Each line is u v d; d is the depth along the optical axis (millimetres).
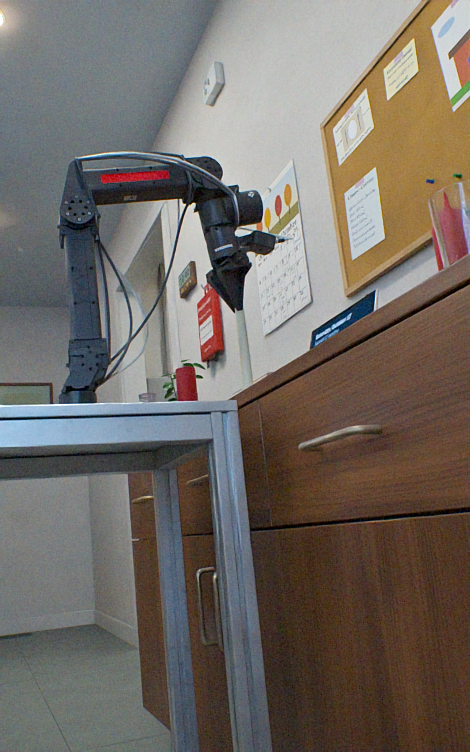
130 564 3603
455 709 587
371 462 713
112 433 828
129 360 3821
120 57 2567
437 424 611
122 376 3787
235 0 2179
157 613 1540
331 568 793
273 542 945
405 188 1317
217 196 1187
